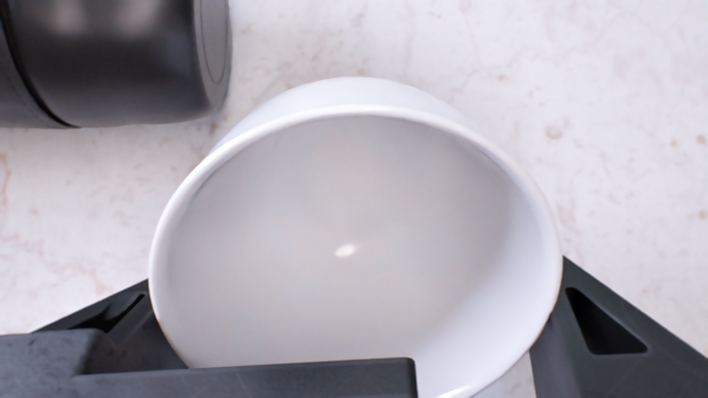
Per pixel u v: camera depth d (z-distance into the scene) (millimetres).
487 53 234
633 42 240
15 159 211
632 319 111
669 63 240
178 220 101
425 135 145
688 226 229
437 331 143
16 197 209
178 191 95
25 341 92
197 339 120
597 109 234
